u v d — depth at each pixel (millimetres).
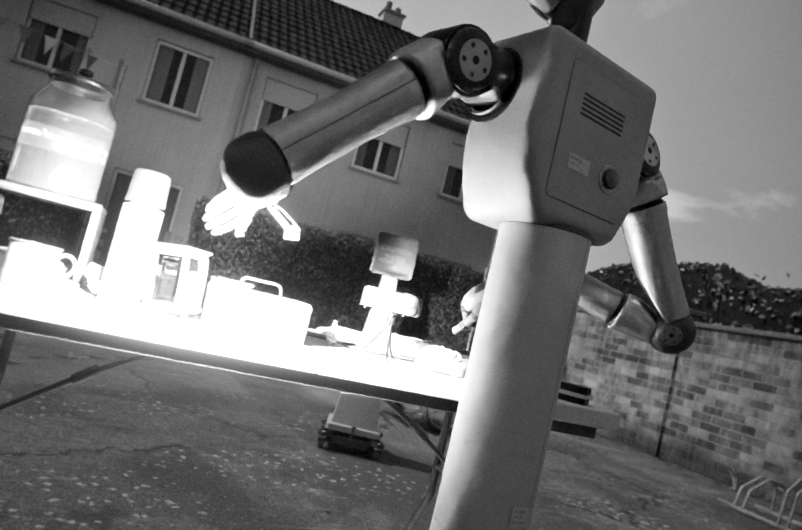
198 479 2624
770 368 5905
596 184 1036
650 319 1255
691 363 6732
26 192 1339
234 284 1736
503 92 998
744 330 6226
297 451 3452
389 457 3828
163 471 2619
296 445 3578
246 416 4007
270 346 1219
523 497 973
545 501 3653
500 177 1007
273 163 831
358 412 3705
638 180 1104
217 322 1251
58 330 1123
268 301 1287
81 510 2060
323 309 7646
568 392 1547
